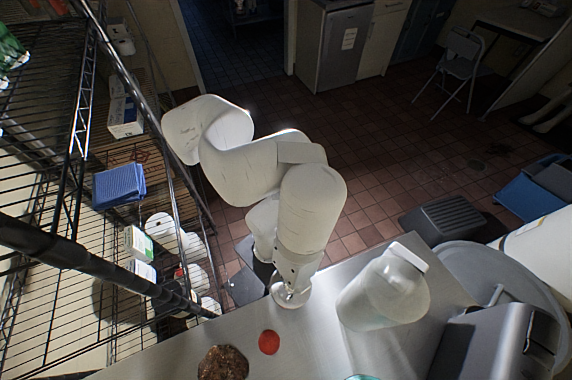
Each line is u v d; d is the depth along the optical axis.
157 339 1.261
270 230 0.701
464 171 2.085
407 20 2.789
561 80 2.311
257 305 0.663
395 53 3.093
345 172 2.112
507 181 2.008
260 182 0.260
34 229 0.229
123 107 1.028
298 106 2.720
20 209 0.752
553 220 1.027
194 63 2.570
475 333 0.521
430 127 2.447
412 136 2.373
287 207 0.241
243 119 0.385
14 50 0.455
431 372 0.556
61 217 0.900
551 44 1.895
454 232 1.476
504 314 0.492
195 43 3.811
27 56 0.482
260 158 0.259
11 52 0.448
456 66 2.274
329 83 2.764
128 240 0.581
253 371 0.576
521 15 2.190
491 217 1.809
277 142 0.275
